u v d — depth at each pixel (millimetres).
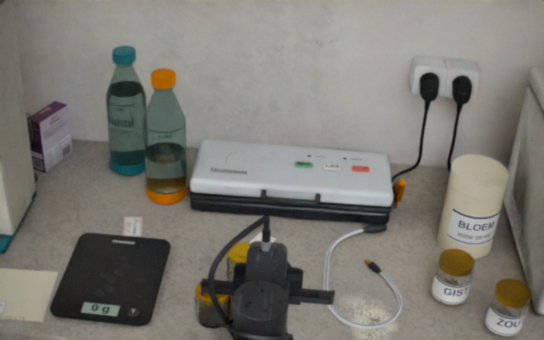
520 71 1529
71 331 1183
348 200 1424
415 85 1508
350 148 1652
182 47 1548
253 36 1527
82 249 1328
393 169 1637
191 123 1642
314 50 1535
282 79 1574
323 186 1423
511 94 1559
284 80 1575
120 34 1539
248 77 1576
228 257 1276
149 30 1532
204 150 1508
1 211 1312
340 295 1294
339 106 1600
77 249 1327
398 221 1480
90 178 1548
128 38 1543
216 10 1501
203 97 1607
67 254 1342
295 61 1551
